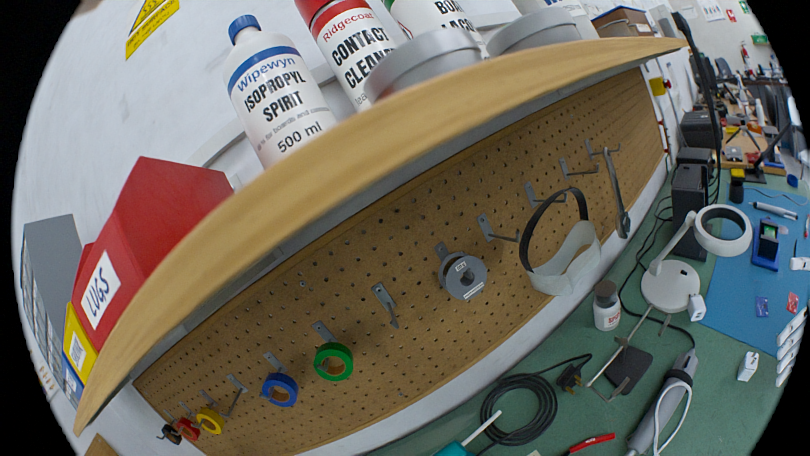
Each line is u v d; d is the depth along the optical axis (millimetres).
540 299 404
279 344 290
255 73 125
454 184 322
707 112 427
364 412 345
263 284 270
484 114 66
